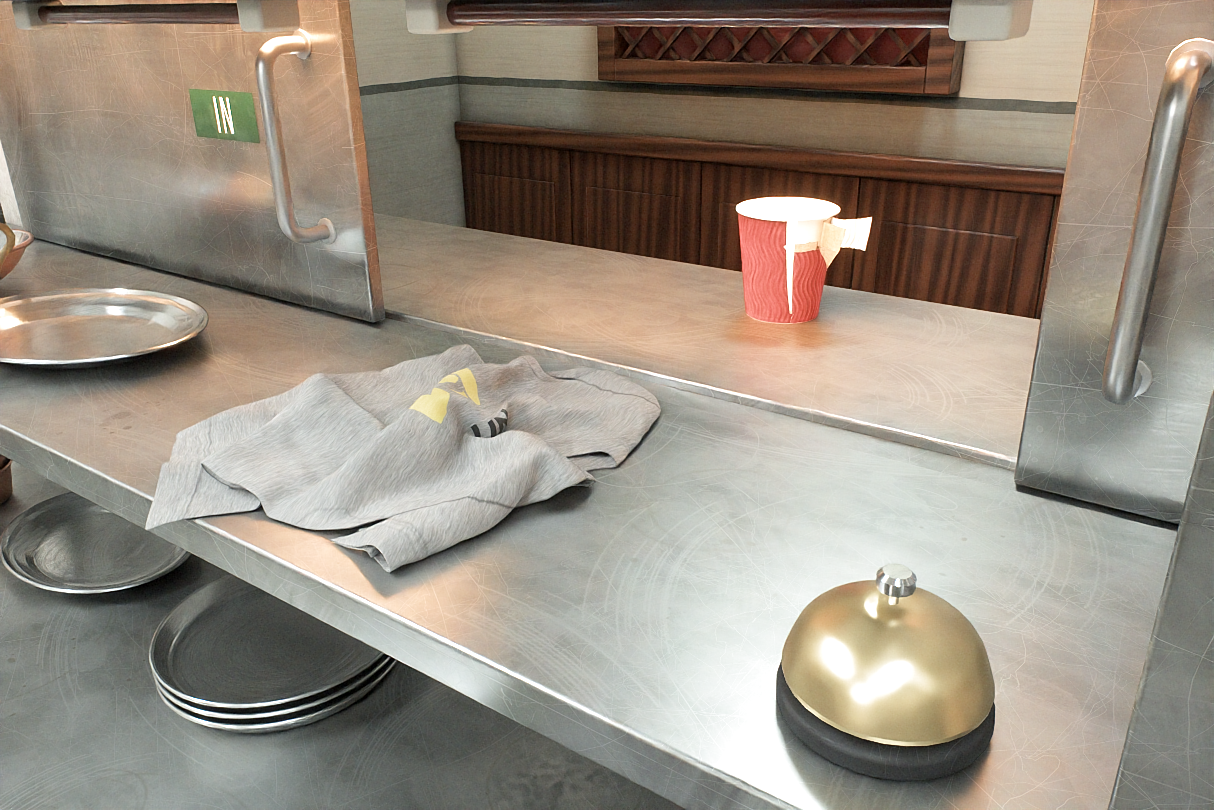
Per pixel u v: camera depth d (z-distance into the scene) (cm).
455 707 79.9
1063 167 185.4
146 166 102.1
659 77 222.2
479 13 47.8
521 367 70.5
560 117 250.9
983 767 36.5
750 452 61.4
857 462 59.9
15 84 112.7
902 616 36.8
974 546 50.7
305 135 85.4
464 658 43.8
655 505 55.4
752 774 36.4
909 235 205.1
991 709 37.7
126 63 97.9
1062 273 52.4
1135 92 47.6
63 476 64.0
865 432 65.4
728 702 40.1
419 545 49.8
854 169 206.3
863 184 208.1
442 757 74.8
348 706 80.3
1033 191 187.1
